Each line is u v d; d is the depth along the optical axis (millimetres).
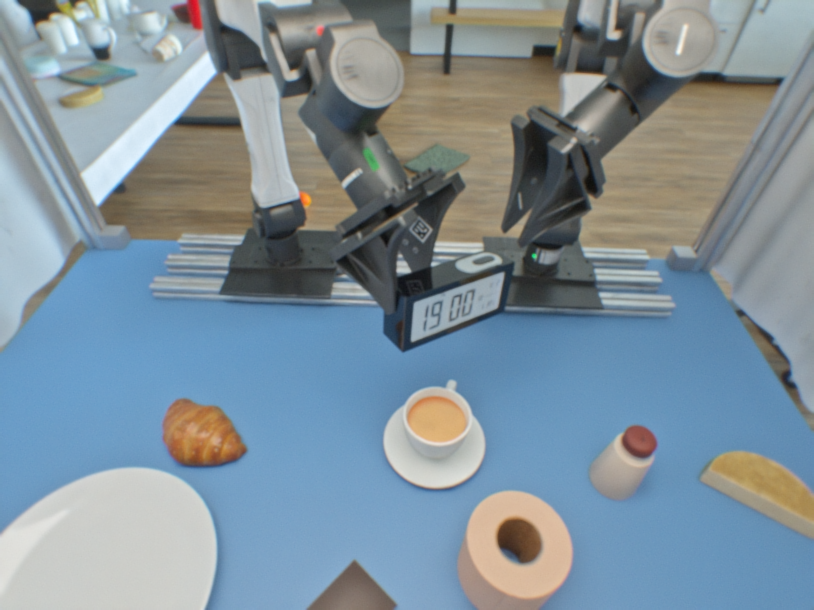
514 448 663
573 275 860
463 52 4293
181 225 2352
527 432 682
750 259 871
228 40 581
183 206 2474
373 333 812
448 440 597
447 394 638
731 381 753
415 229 489
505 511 501
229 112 3334
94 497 588
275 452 651
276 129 682
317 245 908
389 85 354
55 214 915
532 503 507
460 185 449
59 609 506
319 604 515
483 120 3311
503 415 701
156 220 2380
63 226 938
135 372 743
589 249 943
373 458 649
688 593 536
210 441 617
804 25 3583
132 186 2608
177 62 1835
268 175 719
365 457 649
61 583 524
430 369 760
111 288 879
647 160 2943
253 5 449
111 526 570
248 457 645
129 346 780
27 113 760
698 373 764
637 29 407
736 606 527
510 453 658
